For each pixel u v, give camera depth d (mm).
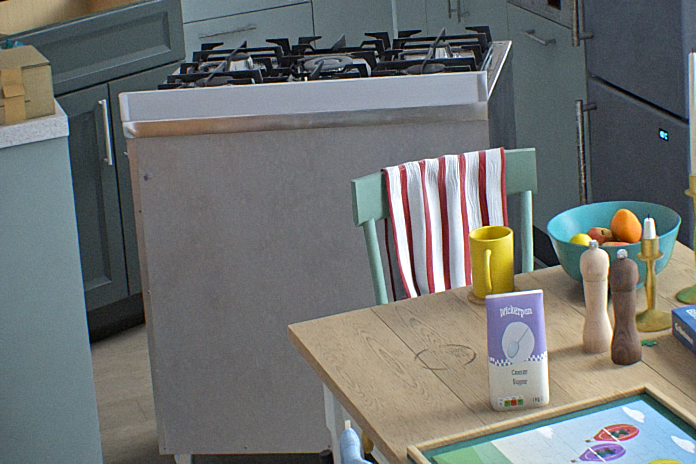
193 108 4424
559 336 3199
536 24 5726
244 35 8045
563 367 3068
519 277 3499
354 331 3321
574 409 2878
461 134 4343
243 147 4444
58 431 4441
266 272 4502
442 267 3803
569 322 3256
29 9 6081
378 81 4330
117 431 5181
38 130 4268
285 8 8083
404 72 4671
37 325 4379
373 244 3730
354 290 4473
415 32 4865
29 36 5470
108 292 5762
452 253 3795
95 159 5680
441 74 4310
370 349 3232
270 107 4389
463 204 3793
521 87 5917
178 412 4625
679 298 3294
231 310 4540
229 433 4613
